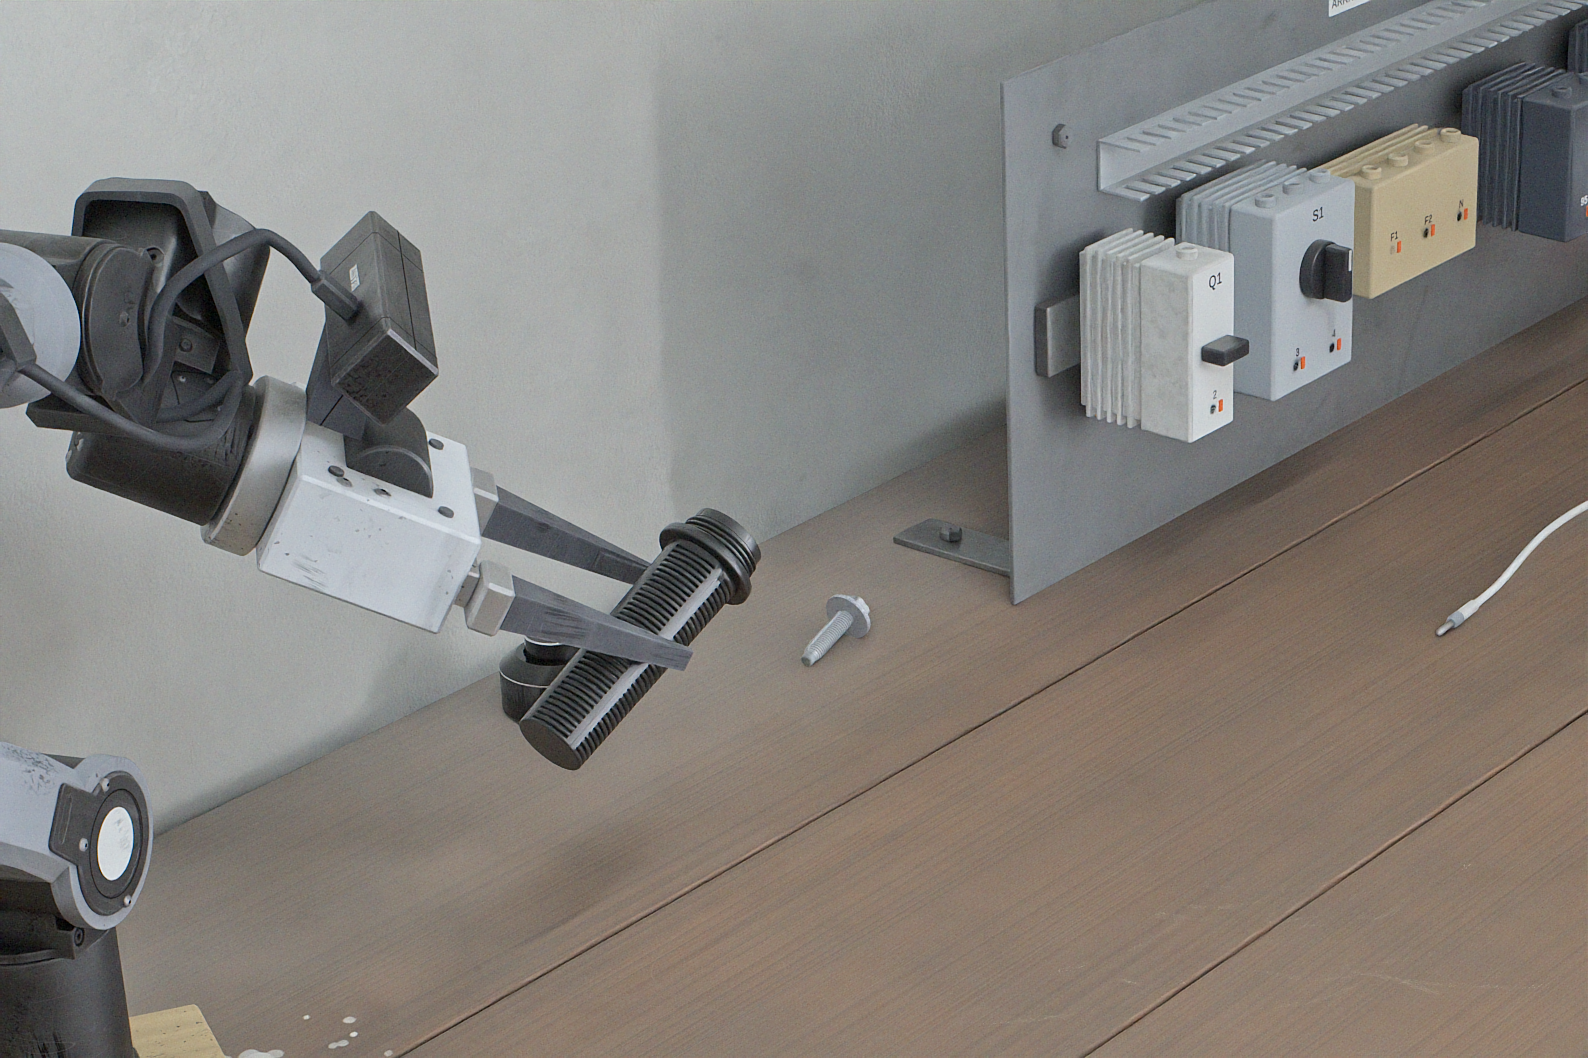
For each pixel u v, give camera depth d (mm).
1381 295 2221
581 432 1970
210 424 1528
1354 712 1919
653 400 2007
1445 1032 1663
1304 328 2036
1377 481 2163
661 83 1947
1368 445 2206
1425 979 1701
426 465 1556
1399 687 1944
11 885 1461
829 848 1788
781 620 1992
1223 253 1953
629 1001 1668
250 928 1713
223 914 1722
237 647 1820
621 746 1869
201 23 1702
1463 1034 1662
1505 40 2205
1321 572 2059
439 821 1801
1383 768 1869
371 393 1495
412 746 1864
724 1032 1648
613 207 1944
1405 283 2239
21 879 1453
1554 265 2373
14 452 1684
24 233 1464
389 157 1813
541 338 1928
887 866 1775
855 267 2110
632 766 1852
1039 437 1991
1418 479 2167
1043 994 1682
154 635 1777
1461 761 1878
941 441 2214
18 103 1635
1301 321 2032
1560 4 2262
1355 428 2227
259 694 1840
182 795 1818
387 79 1799
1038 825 1812
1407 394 2272
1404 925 1741
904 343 2162
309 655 1859
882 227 2119
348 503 1531
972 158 2166
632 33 1921
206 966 1684
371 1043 1634
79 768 1461
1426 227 2136
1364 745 1889
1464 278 2291
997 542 2071
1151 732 1896
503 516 1633
